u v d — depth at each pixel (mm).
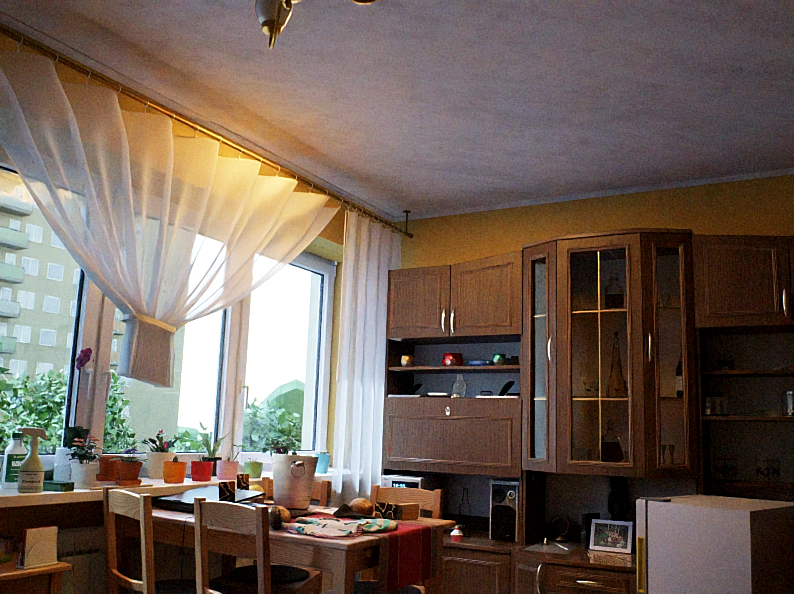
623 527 3617
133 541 2909
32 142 2415
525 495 3786
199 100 3165
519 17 2435
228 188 3498
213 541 2513
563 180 4034
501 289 4024
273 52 2729
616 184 4064
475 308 4084
